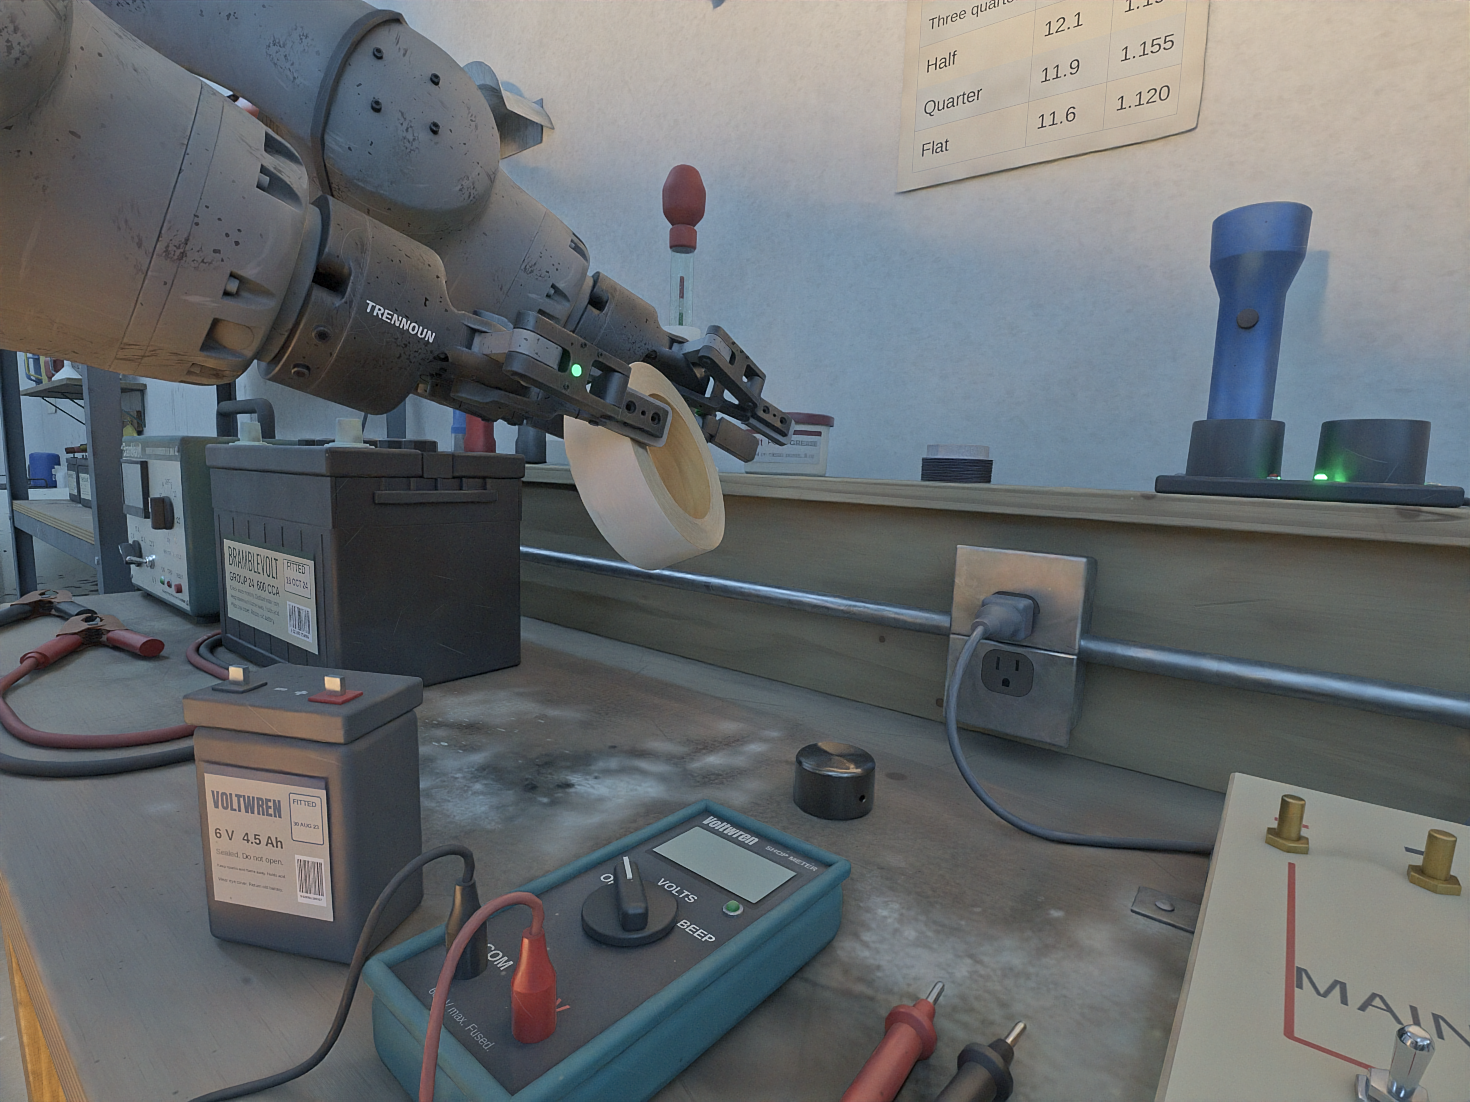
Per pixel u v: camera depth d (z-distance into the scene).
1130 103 0.580
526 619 0.864
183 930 0.280
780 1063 0.230
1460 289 0.473
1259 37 0.527
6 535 1.650
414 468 0.561
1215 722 0.443
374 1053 0.227
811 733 0.525
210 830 0.264
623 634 0.774
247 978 0.257
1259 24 0.526
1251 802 0.314
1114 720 0.479
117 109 0.195
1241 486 0.434
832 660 0.613
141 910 0.291
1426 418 0.490
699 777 0.444
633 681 0.634
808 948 0.269
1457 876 0.256
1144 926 0.308
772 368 0.827
